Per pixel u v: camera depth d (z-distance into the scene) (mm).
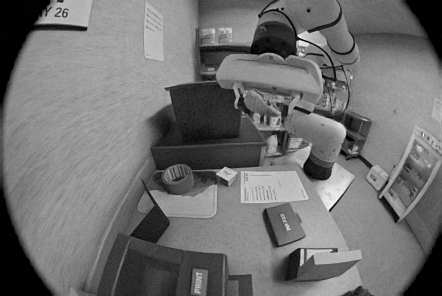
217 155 500
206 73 1334
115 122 278
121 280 77
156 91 525
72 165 130
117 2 114
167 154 487
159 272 118
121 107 300
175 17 563
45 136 63
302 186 378
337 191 398
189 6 786
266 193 370
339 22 122
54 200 67
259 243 237
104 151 235
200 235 259
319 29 167
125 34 225
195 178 435
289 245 220
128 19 203
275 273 168
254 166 538
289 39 173
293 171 448
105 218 195
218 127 486
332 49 270
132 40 271
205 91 407
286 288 132
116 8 127
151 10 295
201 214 311
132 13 204
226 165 527
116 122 282
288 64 188
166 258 110
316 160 469
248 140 501
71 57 81
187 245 234
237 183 415
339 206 1081
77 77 119
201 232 267
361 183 1280
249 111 1864
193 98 416
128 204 279
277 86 191
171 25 542
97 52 151
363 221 782
